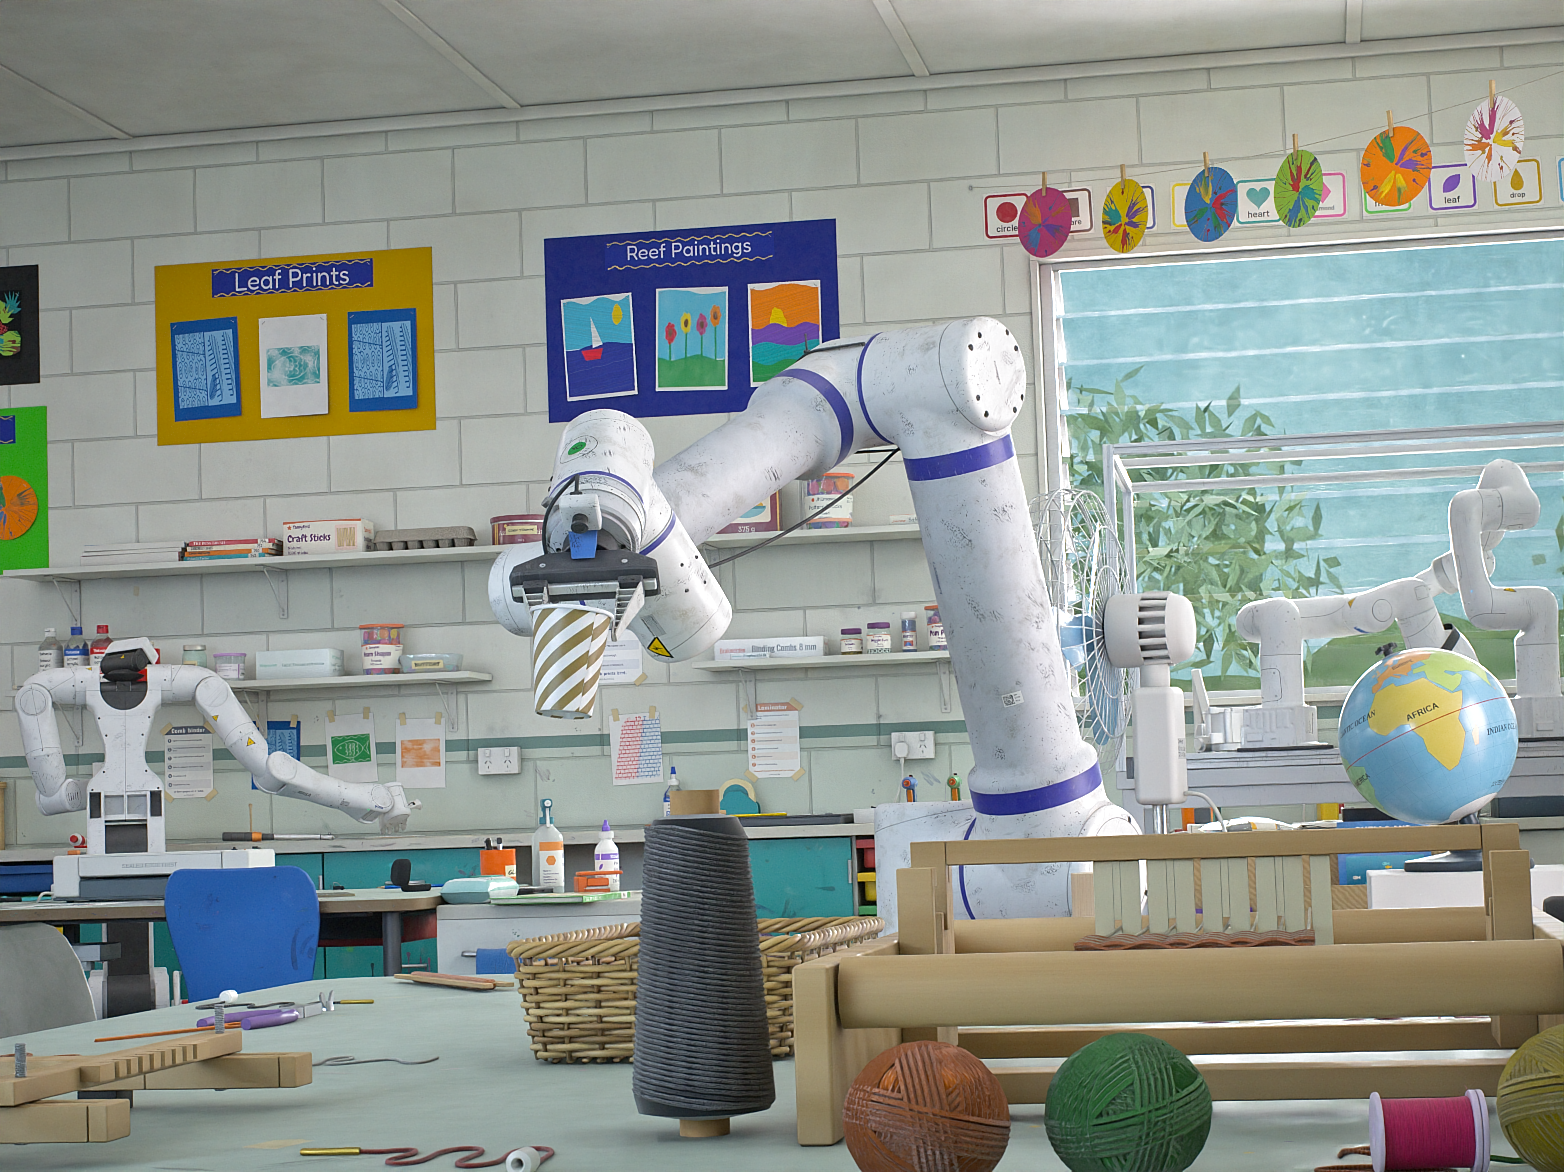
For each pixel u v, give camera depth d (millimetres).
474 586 8486
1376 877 3996
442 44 7790
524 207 8535
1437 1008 1350
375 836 8490
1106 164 8233
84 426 8739
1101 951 1387
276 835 8119
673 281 8437
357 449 8579
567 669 2666
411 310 8574
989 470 3385
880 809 3621
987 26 7823
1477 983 1342
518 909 6039
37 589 8732
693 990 1425
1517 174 8024
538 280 8513
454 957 6058
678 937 1430
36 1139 1393
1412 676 4069
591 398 8455
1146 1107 1154
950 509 3392
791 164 8399
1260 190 8149
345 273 8619
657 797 8346
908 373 3372
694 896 1432
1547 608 5446
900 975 1393
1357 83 8121
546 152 8534
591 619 2677
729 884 1438
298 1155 1415
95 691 7673
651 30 7751
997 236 8275
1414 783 4048
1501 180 8031
